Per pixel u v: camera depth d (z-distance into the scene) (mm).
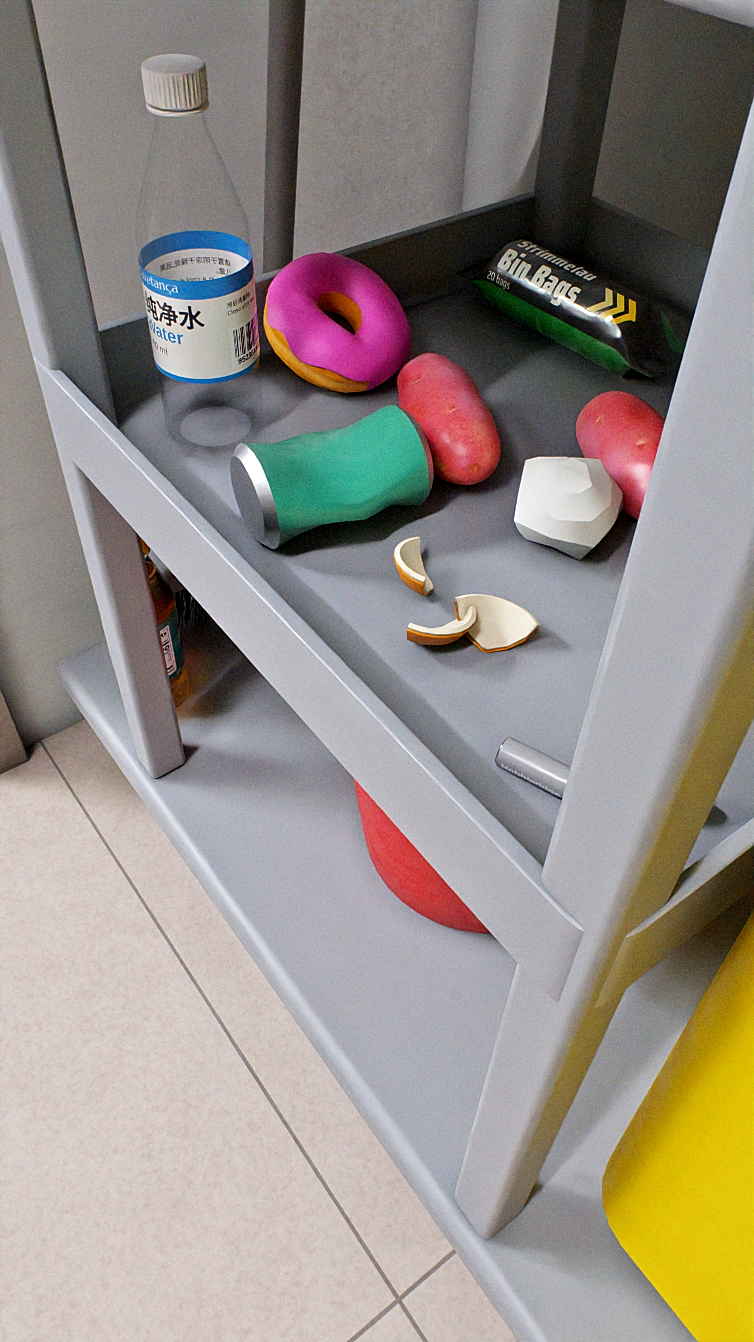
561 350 716
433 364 612
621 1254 641
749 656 240
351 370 642
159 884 1003
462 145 972
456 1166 676
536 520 534
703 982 769
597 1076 718
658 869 314
